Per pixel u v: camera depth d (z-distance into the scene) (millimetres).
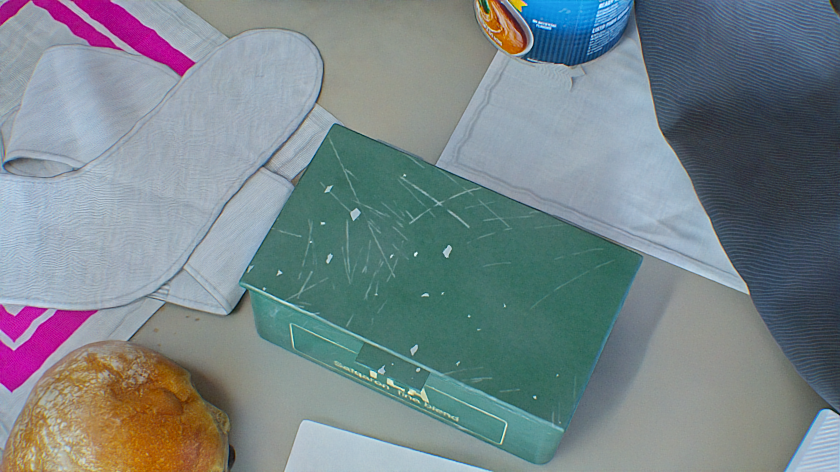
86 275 649
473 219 605
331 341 596
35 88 686
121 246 655
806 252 651
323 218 602
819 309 638
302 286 586
